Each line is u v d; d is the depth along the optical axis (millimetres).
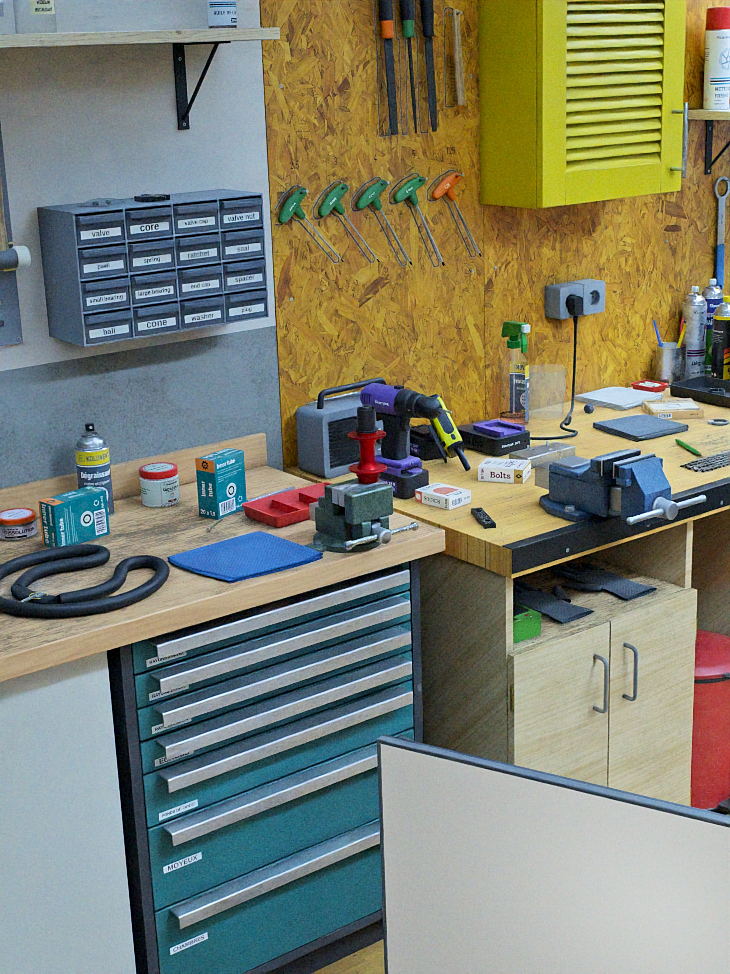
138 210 2629
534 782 2260
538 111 3108
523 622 2724
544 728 2765
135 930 2518
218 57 2829
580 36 3136
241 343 3001
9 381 2708
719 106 3604
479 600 2717
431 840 2395
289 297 3047
